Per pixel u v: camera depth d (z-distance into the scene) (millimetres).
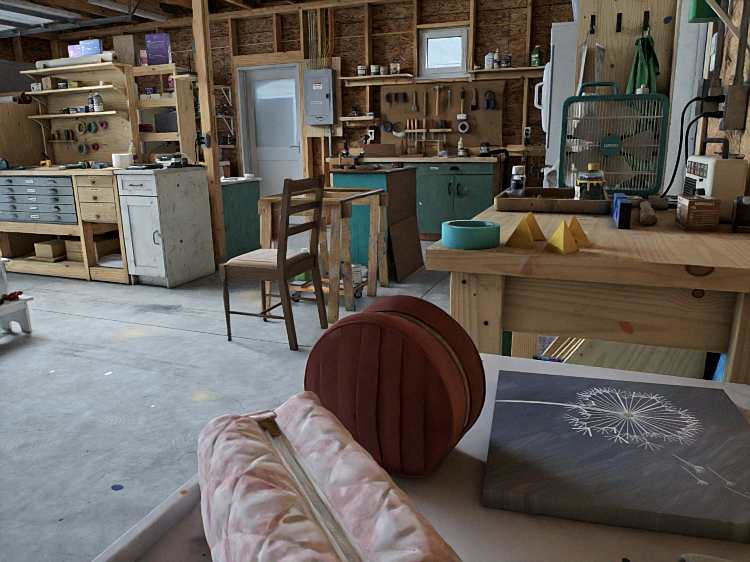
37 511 1662
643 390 626
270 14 6790
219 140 7591
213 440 375
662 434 531
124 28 7558
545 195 1664
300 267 3048
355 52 6619
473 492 479
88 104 4955
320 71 6548
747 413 604
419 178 5885
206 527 357
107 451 1994
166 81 7607
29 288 4313
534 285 949
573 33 3237
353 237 4308
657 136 1626
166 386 2530
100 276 4470
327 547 279
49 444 2042
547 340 3023
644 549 407
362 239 4285
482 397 520
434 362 456
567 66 3290
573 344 1676
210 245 4674
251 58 6975
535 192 1671
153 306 3786
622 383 645
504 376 670
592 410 582
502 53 5828
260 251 3168
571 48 3260
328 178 7078
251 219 5303
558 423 557
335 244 3323
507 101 6132
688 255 849
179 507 447
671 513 419
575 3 3331
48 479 1825
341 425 398
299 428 387
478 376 507
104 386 2536
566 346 1754
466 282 953
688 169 1319
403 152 5941
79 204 4358
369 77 6267
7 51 7463
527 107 5984
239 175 7444
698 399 601
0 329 3346
